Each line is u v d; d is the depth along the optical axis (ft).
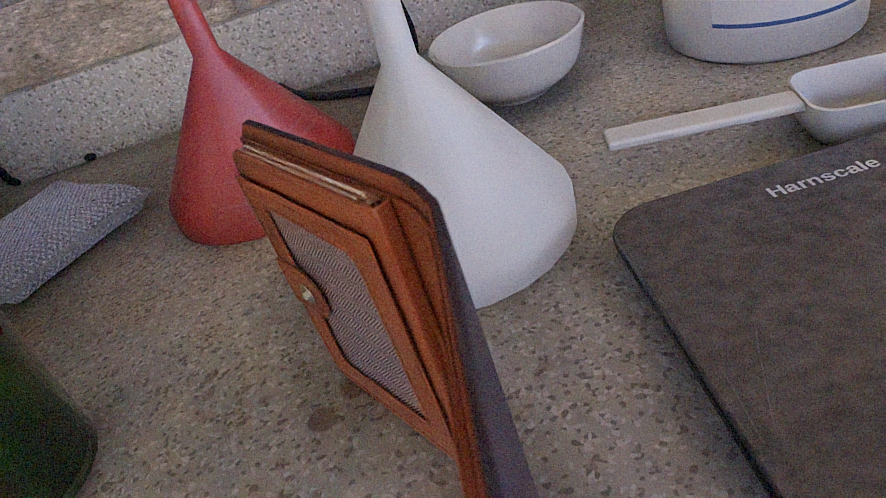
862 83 1.041
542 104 1.364
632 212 0.897
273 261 1.152
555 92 1.393
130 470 0.841
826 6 1.179
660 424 0.694
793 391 0.614
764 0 1.180
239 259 1.188
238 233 1.221
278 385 0.896
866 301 0.674
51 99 1.712
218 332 1.029
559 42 1.256
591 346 0.806
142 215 1.447
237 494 0.766
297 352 0.941
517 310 0.891
